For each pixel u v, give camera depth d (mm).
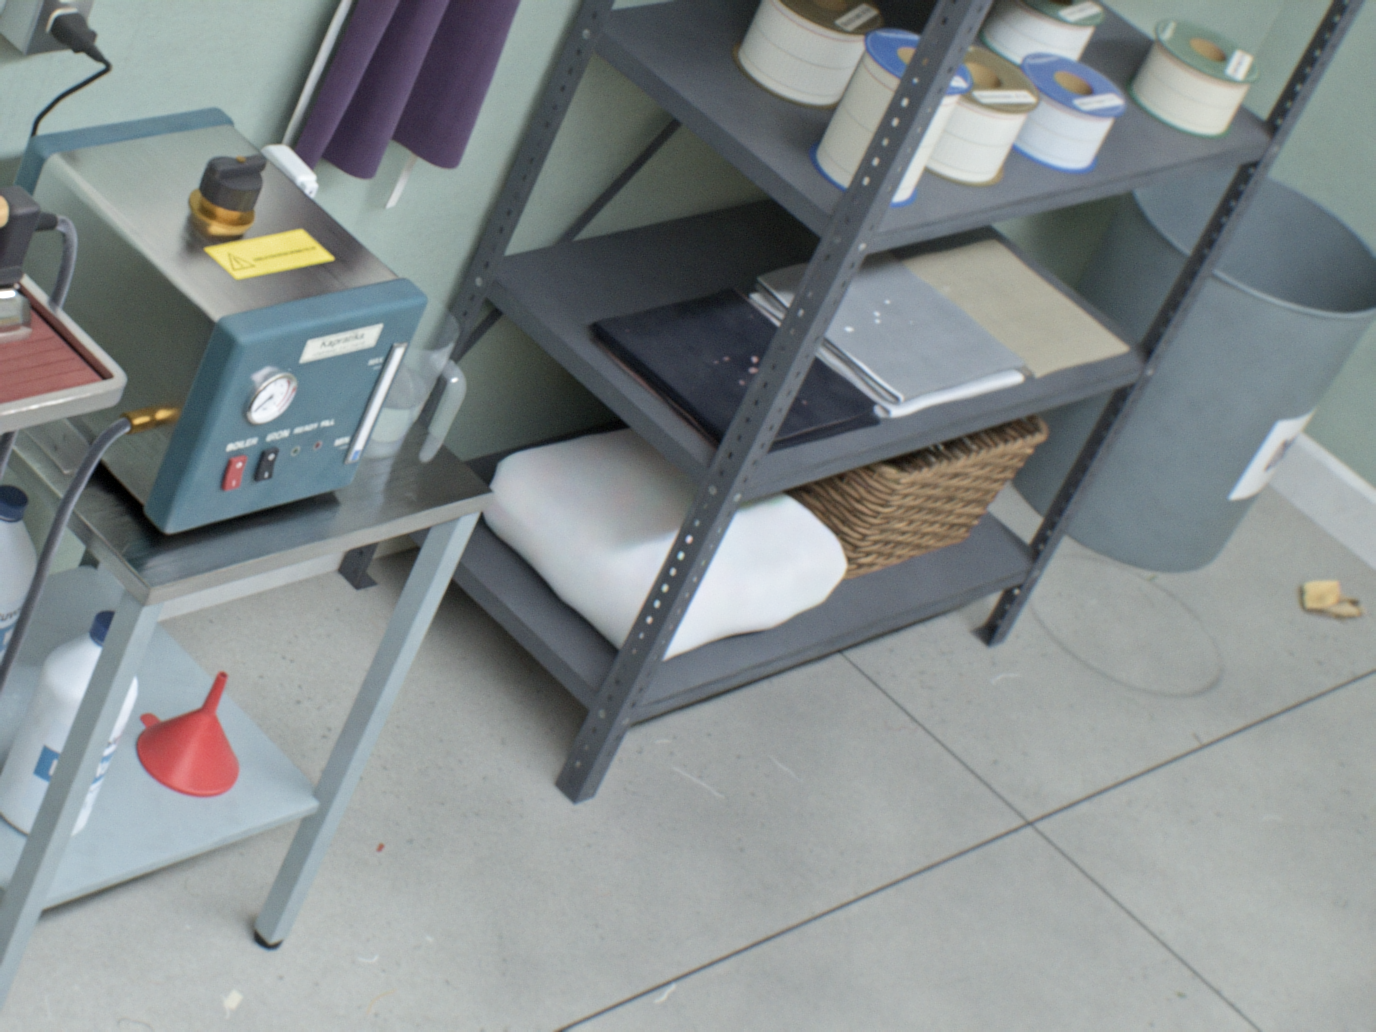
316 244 3485
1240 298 5061
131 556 3396
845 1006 4269
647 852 4385
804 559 4555
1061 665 5040
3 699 3875
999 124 4140
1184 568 5348
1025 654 5032
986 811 4691
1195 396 5153
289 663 4458
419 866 4221
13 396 3147
